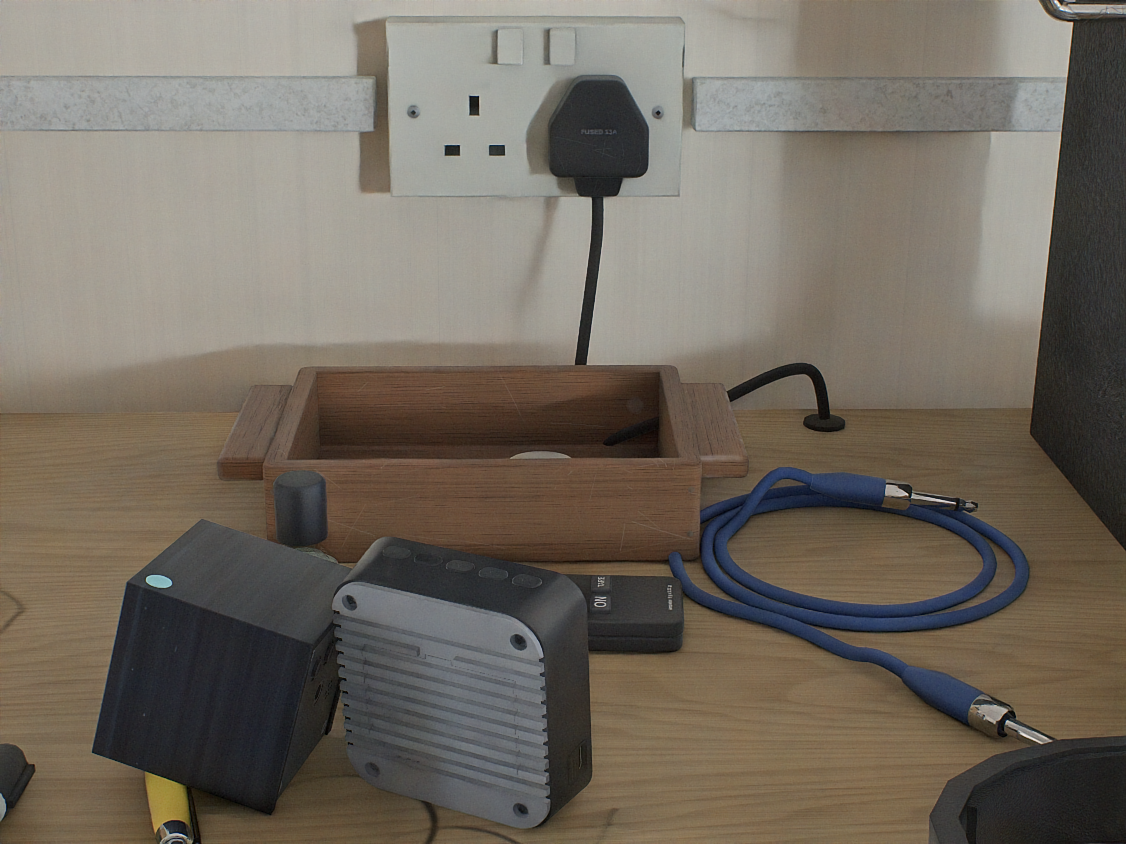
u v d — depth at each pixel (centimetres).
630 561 74.8
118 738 55.7
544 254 92.4
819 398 90.2
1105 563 74.9
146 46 88.0
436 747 55.7
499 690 53.5
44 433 89.0
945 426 90.9
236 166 90.2
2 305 92.4
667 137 87.0
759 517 79.4
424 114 86.2
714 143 90.6
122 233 91.2
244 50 88.2
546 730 53.5
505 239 92.0
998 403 96.1
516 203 91.4
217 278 92.2
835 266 93.1
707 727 61.6
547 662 52.6
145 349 93.5
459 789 55.9
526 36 85.1
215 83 87.1
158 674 54.7
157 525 78.1
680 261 92.8
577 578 69.6
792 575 73.5
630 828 55.6
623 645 66.5
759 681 64.8
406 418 85.2
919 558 75.2
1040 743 59.3
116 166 90.0
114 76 88.1
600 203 86.7
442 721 55.2
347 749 57.5
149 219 91.0
